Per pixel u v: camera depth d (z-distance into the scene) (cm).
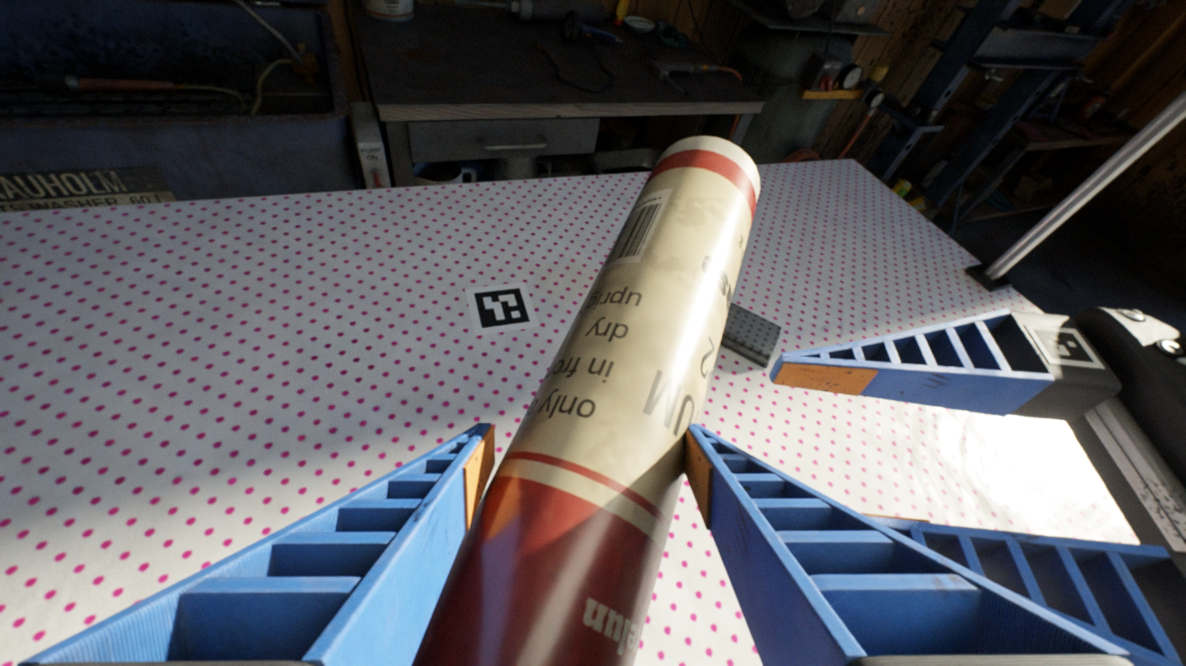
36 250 54.1
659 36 141.3
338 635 5.5
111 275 53.8
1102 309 17.0
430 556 8.6
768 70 142.0
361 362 52.4
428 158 100.4
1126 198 302.5
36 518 37.8
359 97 140.1
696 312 15.2
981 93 241.4
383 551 7.6
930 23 208.1
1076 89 299.9
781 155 159.0
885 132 255.0
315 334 53.6
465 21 123.6
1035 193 302.1
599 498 11.2
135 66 104.7
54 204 76.5
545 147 109.7
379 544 7.5
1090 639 5.6
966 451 60.0
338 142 86.9
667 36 143.6
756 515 8.5
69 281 52.3
